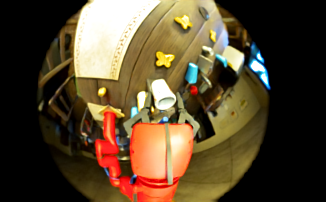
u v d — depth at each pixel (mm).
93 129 1975
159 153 64
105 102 339
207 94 2395
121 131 903
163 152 65
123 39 122
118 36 103
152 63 242
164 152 64
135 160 59
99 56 131
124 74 248
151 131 87
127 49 165
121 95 338
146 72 272
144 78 295
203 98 2595
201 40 132
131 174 1306
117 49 146
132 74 261
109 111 391
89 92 232
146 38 146
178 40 159
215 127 1824
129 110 472
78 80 138
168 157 56
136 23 78
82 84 171
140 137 82
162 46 183
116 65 198
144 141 77
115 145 286
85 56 86
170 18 64
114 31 78
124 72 241
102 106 356
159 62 234
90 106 312
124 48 154
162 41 164
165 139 77
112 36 92
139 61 221
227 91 1185
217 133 1587
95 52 106
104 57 147
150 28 109
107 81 242
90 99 270
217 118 1842
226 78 1143
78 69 99
